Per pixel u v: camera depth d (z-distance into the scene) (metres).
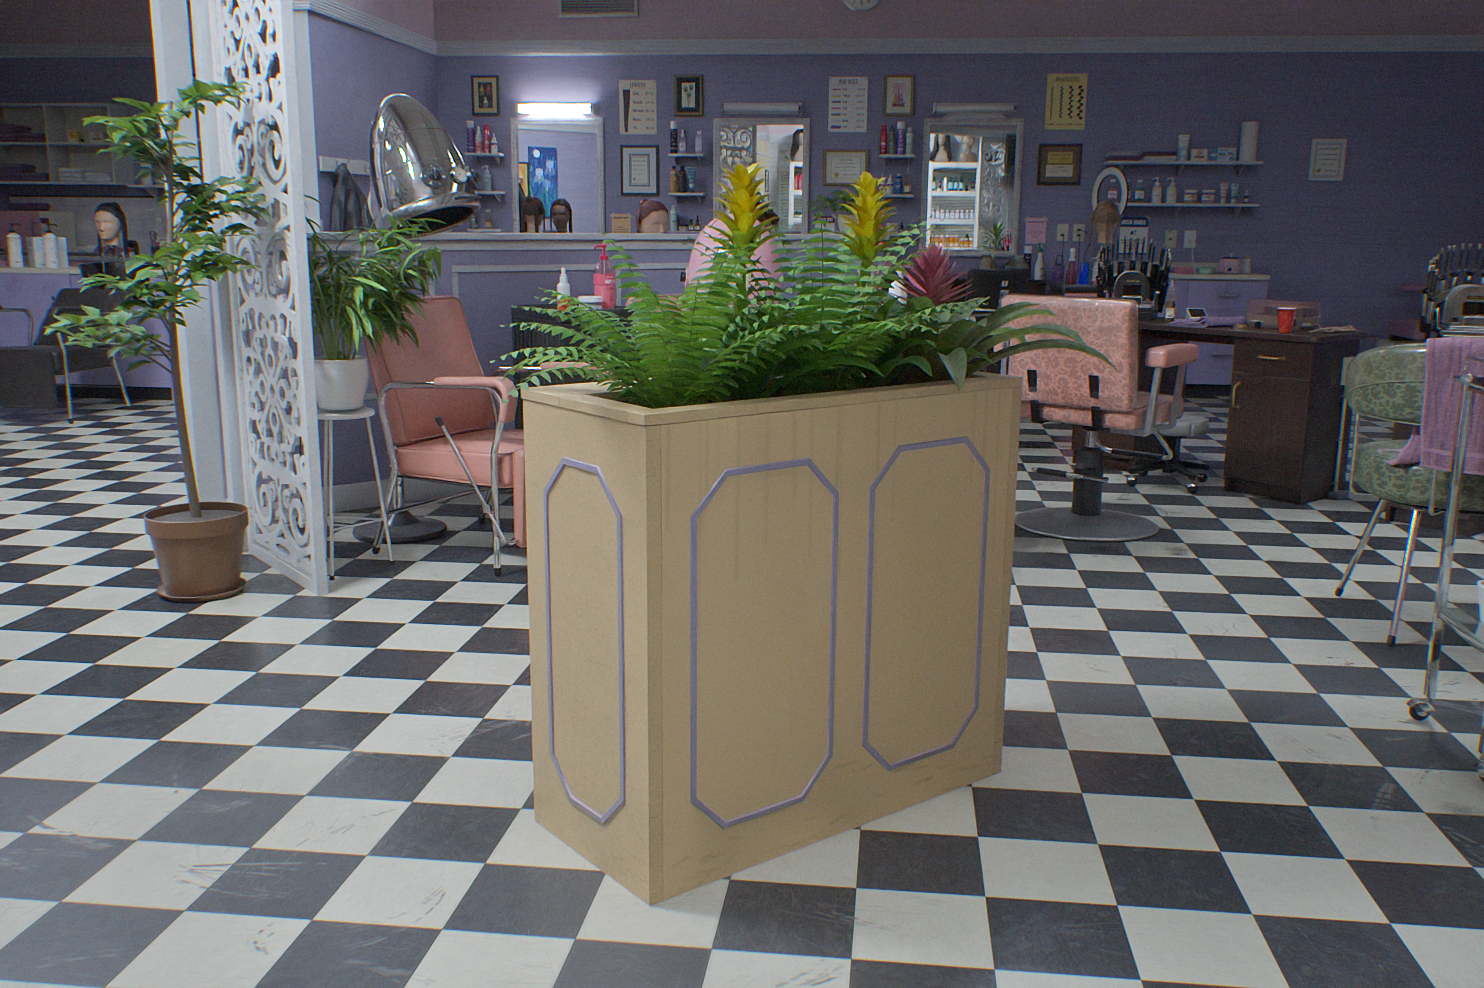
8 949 2.139
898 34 9.538
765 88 9.725
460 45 9.891
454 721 3.133
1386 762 2.947
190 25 10.125
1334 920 2.270
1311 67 9.262
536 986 2.051
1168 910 2.298
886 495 2.496
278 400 4.280
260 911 2.264
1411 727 3.156
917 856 2.486
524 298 5.764
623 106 9.870
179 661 3.538
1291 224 9.495
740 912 2.277
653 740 2.236
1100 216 8.201
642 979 2.072
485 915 2.259
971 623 2.722
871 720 2.577
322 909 2.273
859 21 9.550
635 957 2.134
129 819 2.606
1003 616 2.785
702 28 9.688
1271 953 2.165
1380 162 9.339
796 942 2.184
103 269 8.324
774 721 2.410
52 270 8.487
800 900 2.320
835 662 2.485
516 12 9.820
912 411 2.502
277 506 5.210
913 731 2.663
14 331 8.606
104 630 3.797
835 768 2.535
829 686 2.484
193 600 4.070
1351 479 3.973
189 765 2.866
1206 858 2.489
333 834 2.551
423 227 4.786
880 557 2.515
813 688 2.460
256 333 4.366
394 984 2.052
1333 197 9.424
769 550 2.330
